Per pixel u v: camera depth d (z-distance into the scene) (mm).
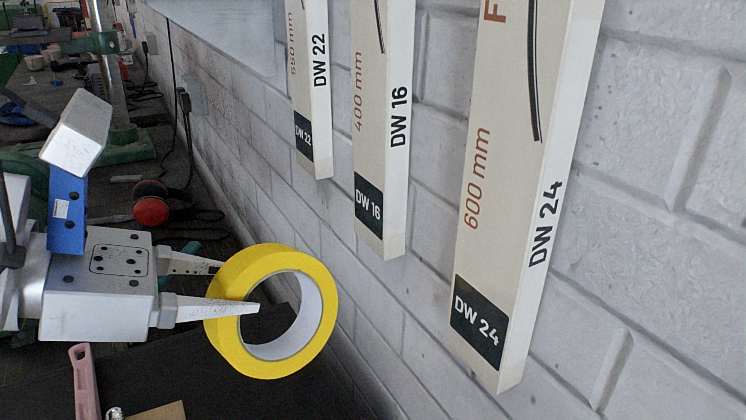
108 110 307
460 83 350
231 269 373
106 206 1285
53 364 773
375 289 560
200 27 628
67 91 2247
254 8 652
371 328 595
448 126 373
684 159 219
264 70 697
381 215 447
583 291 289
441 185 399
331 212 632
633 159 242
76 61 2750
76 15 5289
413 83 403
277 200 851
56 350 802
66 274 290
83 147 248
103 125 276
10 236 233
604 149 256
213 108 1203
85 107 281
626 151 245
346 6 477
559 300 308
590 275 282
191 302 330
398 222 454
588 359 296
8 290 249
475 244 328
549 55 235
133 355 619
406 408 554
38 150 1537
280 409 555
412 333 501
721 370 222
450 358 444
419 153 417
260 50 682
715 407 228
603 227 267
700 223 218
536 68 244
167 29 1564
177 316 323
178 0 600
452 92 360
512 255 296
